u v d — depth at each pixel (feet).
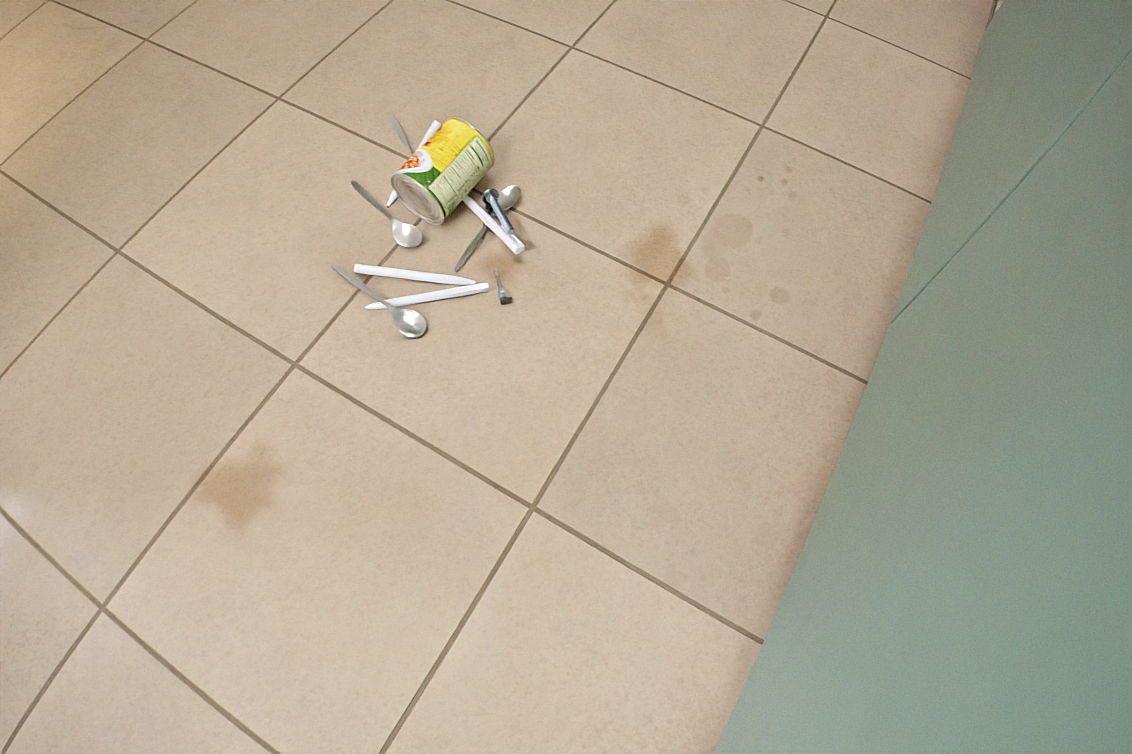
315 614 1.838
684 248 2.460
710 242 2.476
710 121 2.772
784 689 1.215
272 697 1.730
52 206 2.498
